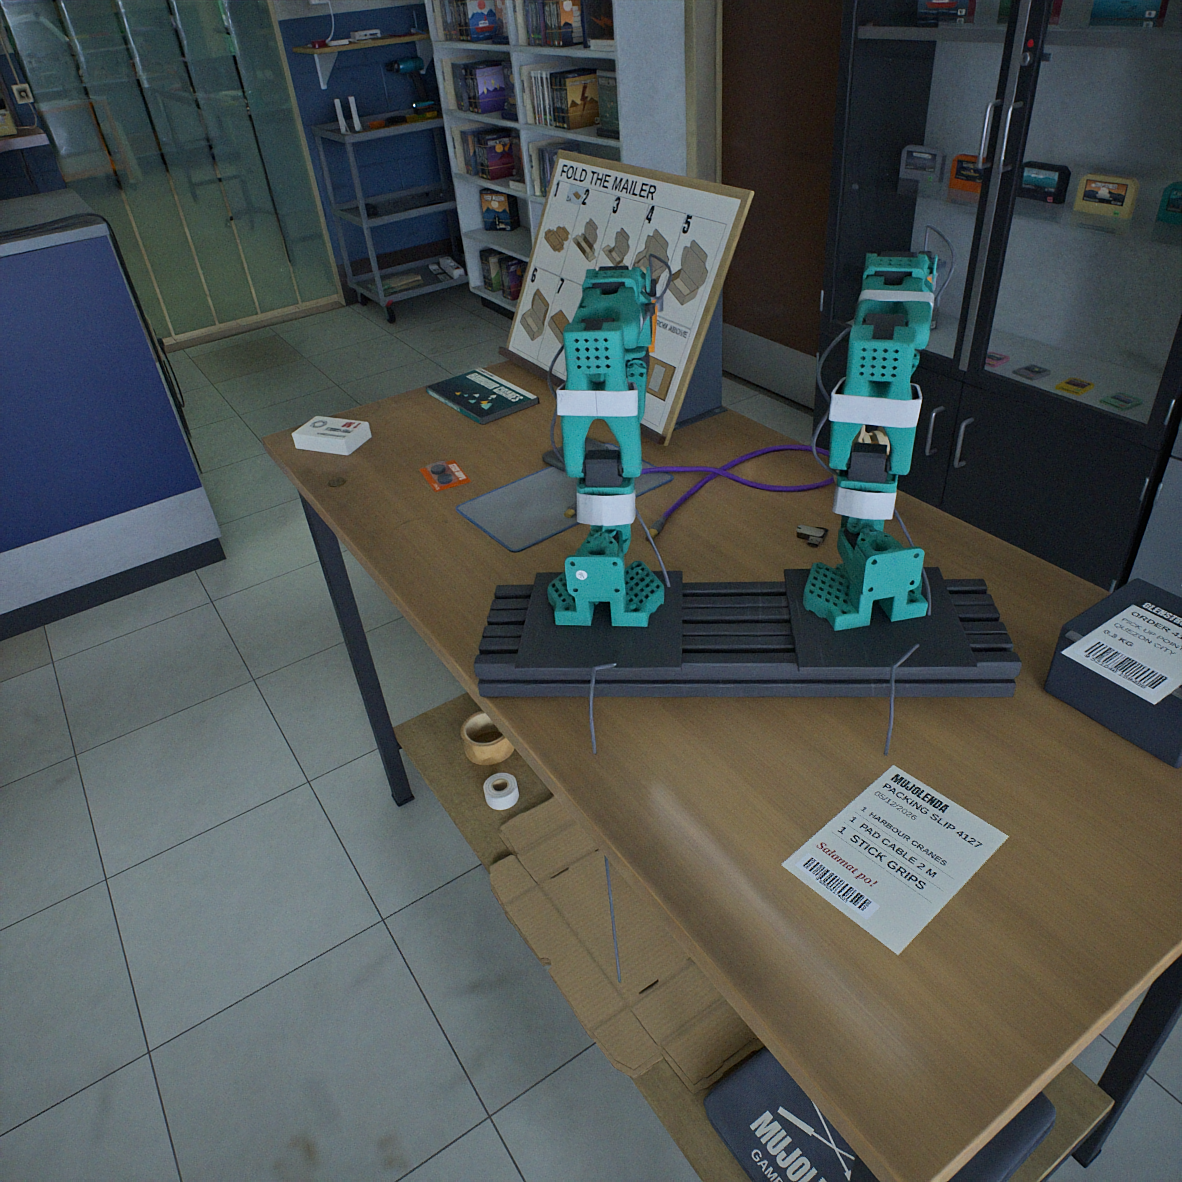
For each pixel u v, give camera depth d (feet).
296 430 4.210
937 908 2.034
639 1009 3.962
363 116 13.239
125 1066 4.556
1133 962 1.895
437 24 11.568
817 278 9.160
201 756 6.336
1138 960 1.898
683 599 2.814
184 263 17.368
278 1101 4.359
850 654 2.516
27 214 7.137
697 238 3.738
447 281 13.616
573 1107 4.235
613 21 8.618
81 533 7.580
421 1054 4.496
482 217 13.232
